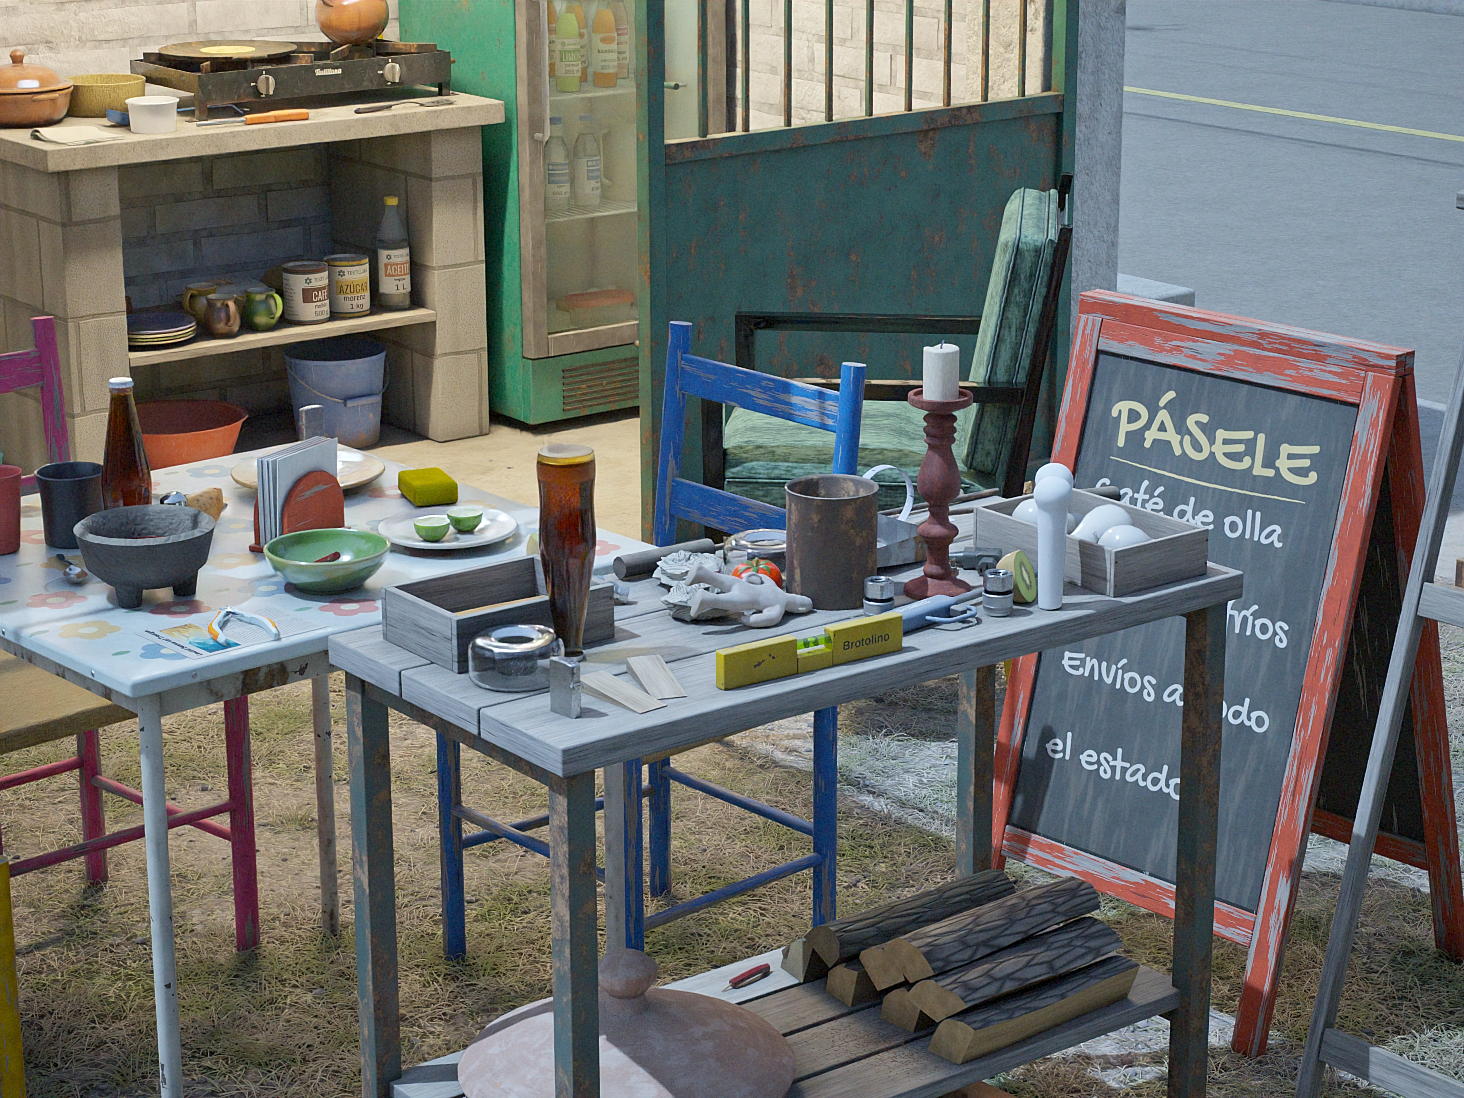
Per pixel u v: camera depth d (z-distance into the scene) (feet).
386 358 24.051
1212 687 11.535
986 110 20.678
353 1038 13.410
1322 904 14.887
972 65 21.755
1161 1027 13.540
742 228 19.582
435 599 10.753
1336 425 13.067
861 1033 11.539
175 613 11.527
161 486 13.292
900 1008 11.570
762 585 10.878
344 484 13.120
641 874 13.114
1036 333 16.340
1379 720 11.844
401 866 15.387
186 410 23.350
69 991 13.956
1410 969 14.058
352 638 10.699
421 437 23.815
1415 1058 13.253
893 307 20.590
